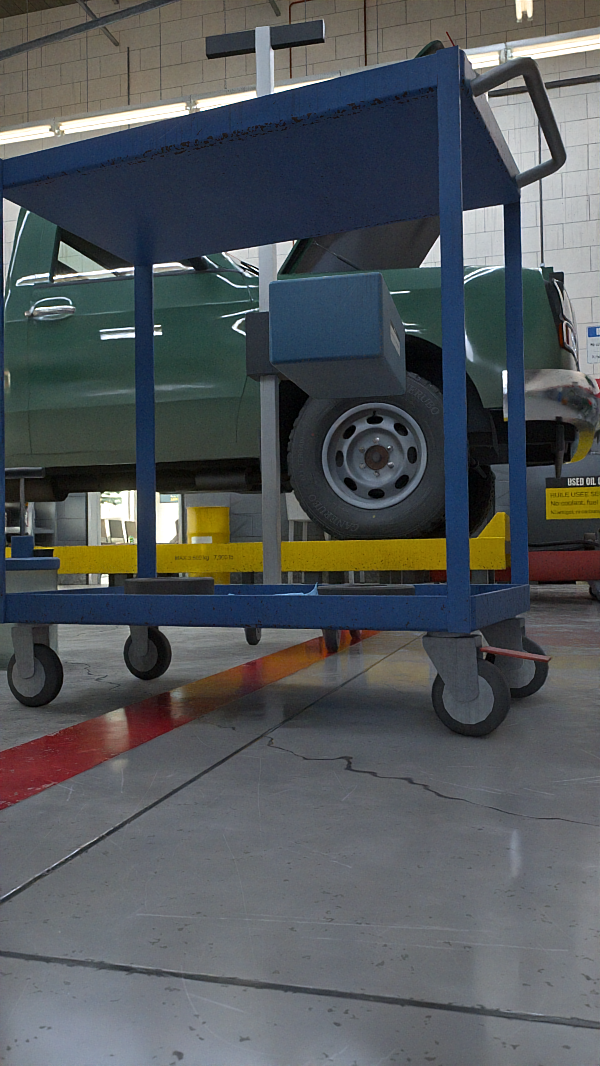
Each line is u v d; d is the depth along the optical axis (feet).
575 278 23.248
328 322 6.764
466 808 2.662
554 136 4.303
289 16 25.422
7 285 13.818
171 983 1.595
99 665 6.414
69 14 27.457
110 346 13.069
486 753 3.390
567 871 2.124
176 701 4.716
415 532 11.944
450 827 2.479
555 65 23.497
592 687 4.998
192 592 4.761
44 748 3.590
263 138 4.098
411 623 3.683
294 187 4.647
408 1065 1.327
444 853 2.265
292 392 13.117
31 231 13.928
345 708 4.436
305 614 3.875
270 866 2.189
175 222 5.107
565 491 21.000
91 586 25.239
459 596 3.585
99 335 13.127
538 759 3.278
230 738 3.744
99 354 13.114
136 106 23.738
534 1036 1.402
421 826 2.493
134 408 12.953
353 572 24.683
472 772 3.099
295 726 3.986
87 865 2.217
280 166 4.395
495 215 23.837
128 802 2.784
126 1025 1.453
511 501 4.892
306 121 3.944
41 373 13.383
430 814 2.606
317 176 4.517
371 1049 1.372
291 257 12.986
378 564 11.579
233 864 2.208
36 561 6.254
